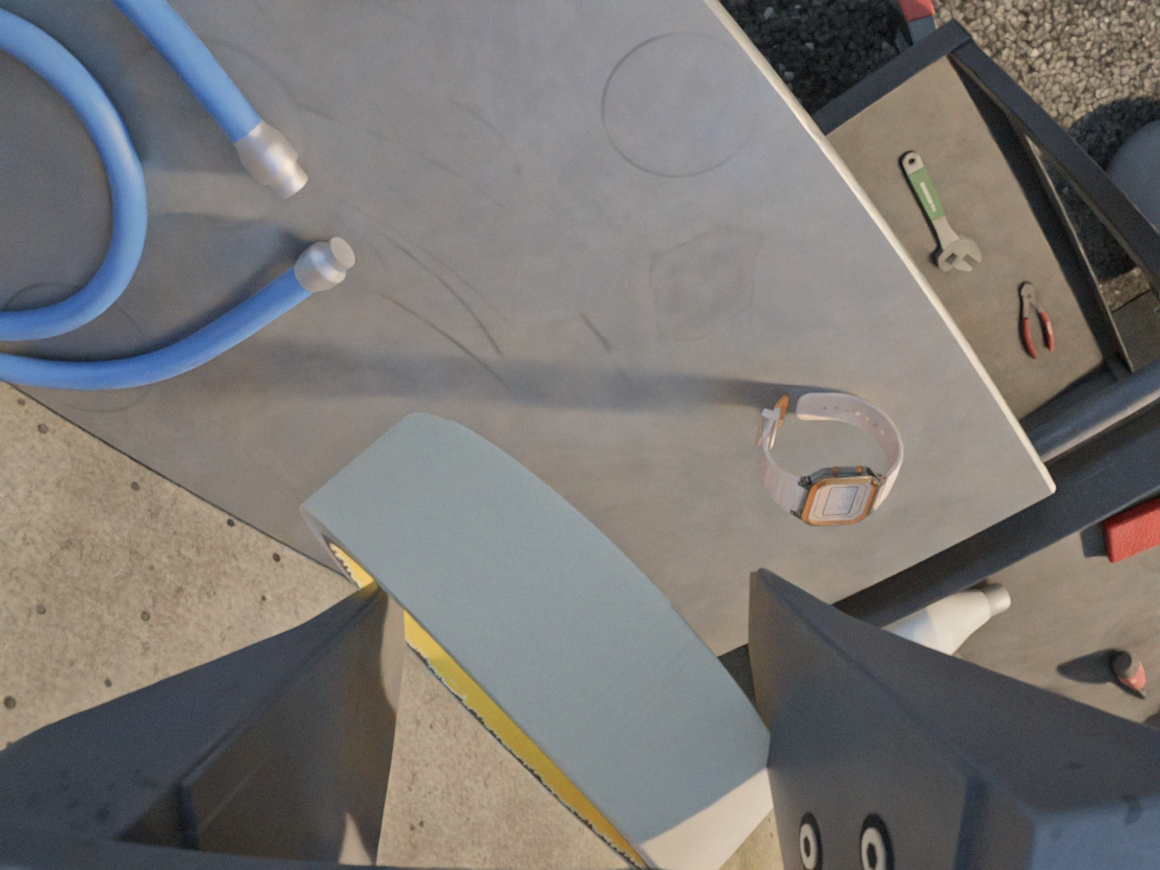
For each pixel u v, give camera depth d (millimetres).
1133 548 662
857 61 1158
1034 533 581
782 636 108
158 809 56
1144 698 933
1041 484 485
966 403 434
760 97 312
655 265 369
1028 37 1113
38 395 412
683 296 381
